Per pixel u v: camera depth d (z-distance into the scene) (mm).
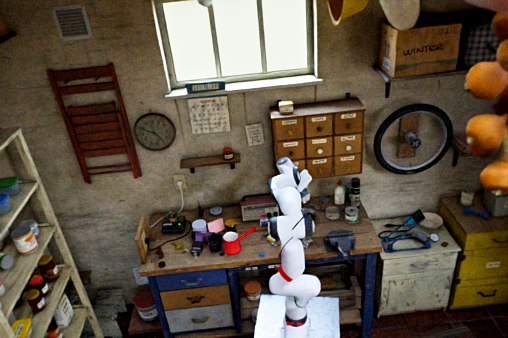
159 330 3266
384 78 2467
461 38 2433
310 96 2717
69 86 2586
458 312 3189
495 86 712
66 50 2494
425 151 2966
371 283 2788
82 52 2505
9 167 2809
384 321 3180
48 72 2531
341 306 3062
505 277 3046
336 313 2435
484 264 2981
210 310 2811
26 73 2549
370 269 2725
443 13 2503
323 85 2685
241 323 3034
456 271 3036
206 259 2631
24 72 2545
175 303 2761
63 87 2586
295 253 2016
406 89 2728
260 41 2642
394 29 2316
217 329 2933
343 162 2763
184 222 2917
